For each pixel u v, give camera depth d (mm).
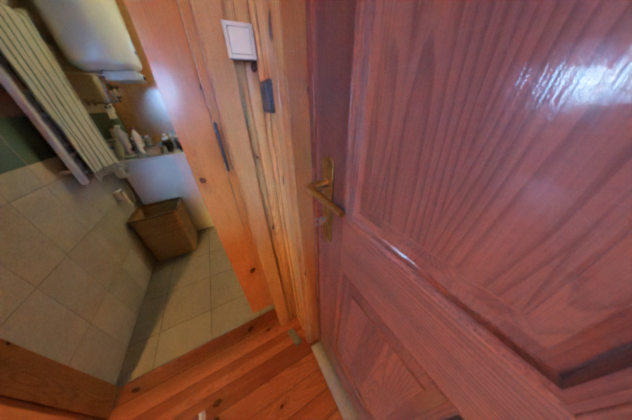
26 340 564
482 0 118
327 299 633
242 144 483
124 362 890
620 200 93
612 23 82
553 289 127
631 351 108
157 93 1645
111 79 1179
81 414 636
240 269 885
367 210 302
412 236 232
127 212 1325
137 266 1251
